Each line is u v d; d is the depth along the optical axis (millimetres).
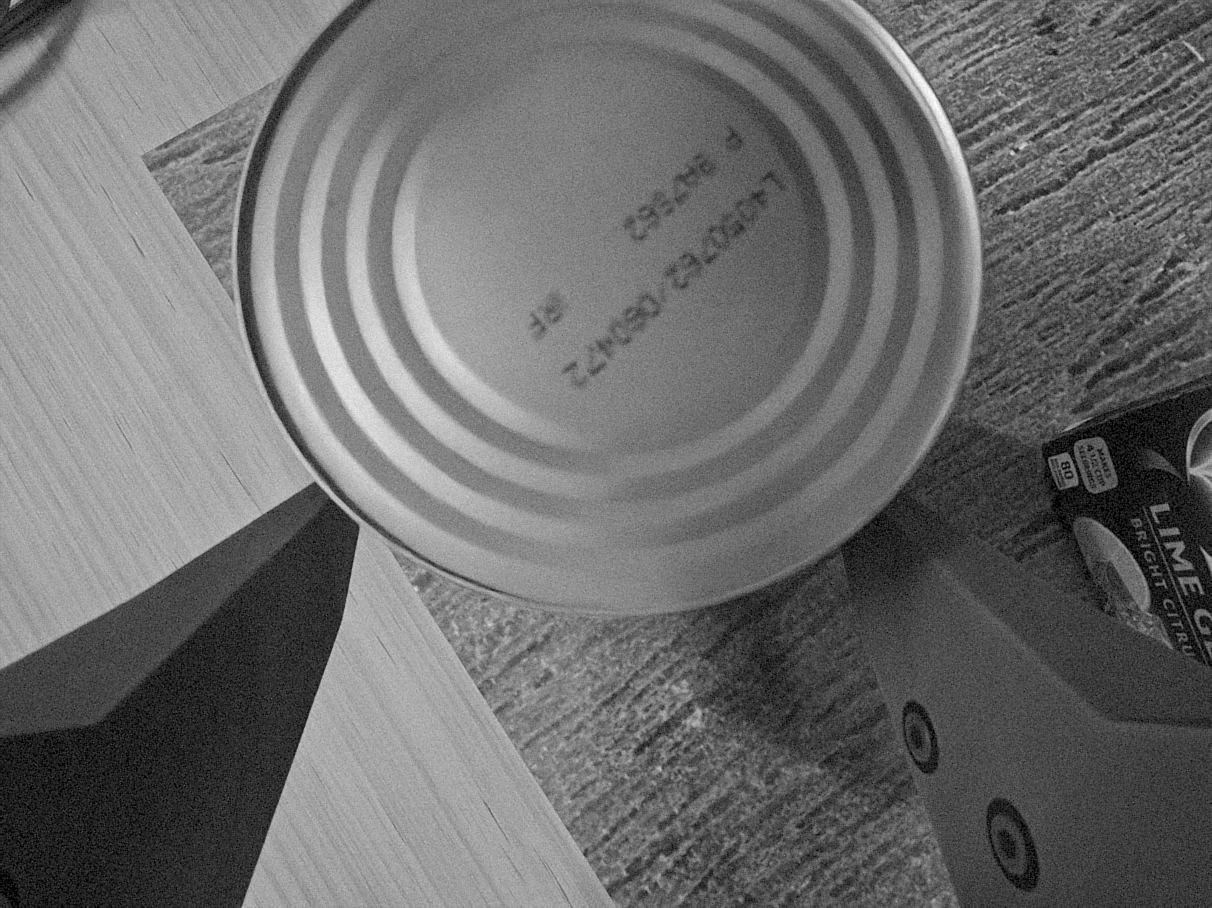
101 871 74
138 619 87
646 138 92
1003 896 89
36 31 204
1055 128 207
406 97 93
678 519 85
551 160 92
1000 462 191
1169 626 165
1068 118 207
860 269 91
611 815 175
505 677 180
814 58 95
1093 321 198
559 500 86
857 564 118
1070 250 201
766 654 182
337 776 176
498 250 90
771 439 87
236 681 93
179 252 196
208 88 203
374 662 181
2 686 77
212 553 100
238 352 192
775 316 89
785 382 88
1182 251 202
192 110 202
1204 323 199
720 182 92
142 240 196
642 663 181
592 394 87
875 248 92
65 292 193
